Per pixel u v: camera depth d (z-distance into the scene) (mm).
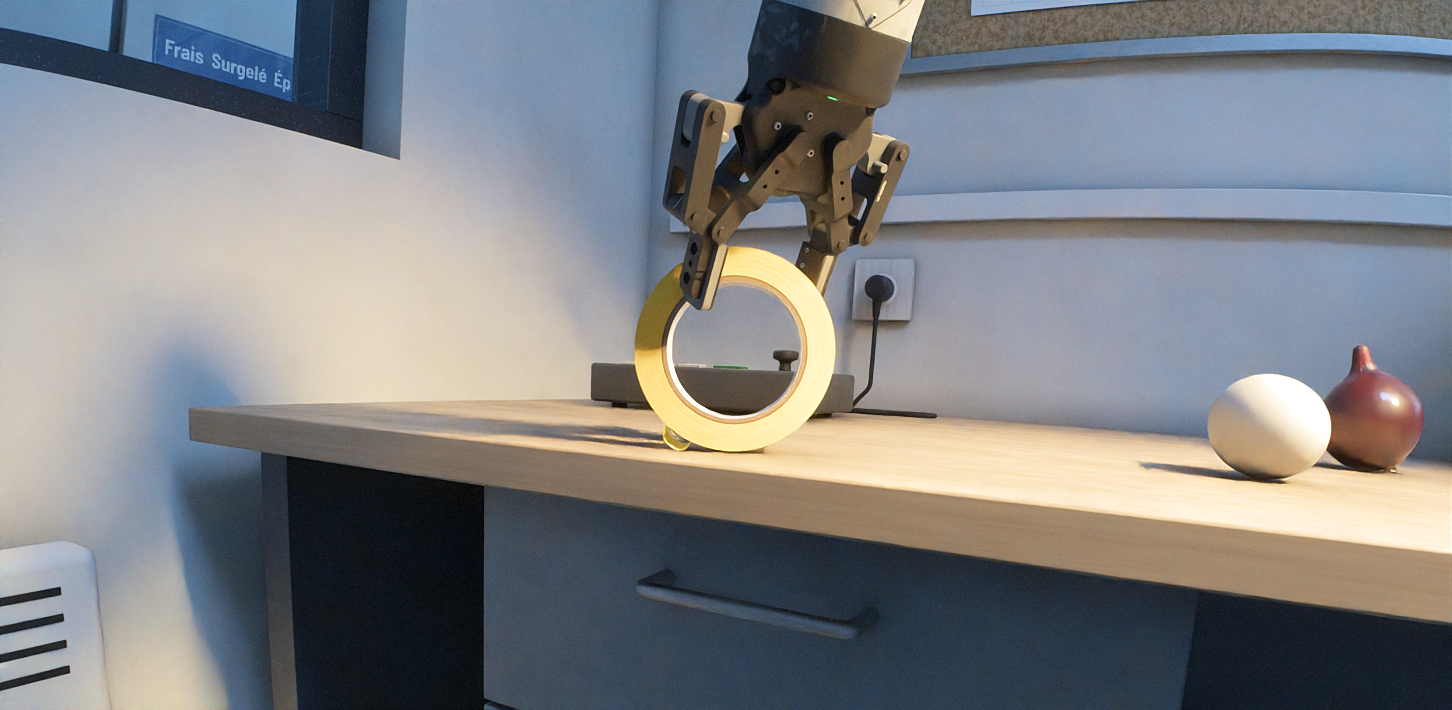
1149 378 950
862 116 399
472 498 855
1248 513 313
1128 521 302
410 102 835
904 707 417
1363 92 798
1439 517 328
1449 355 788
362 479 727
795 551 438
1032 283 1005
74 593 531
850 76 352
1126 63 919
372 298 827
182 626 680
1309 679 850
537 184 1030
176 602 673
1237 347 899
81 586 535
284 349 744
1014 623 385
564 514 514
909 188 1067
